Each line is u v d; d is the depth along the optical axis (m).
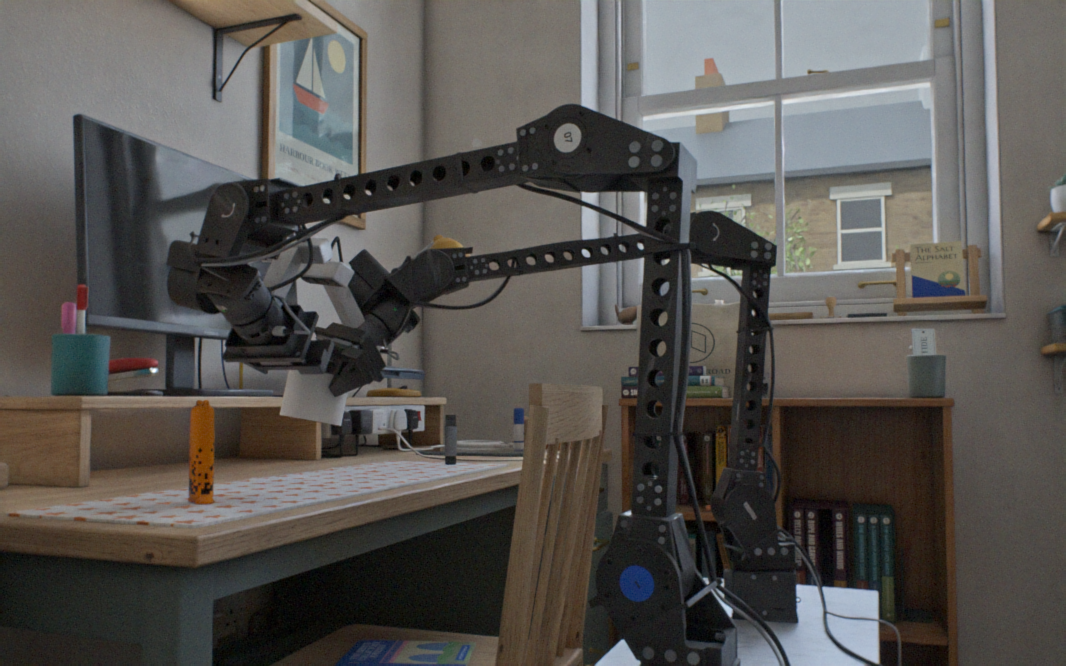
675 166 0.740
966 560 2.061
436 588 1.729
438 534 1.733
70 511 0.889
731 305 2.178
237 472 1.401
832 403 1.905
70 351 1.189
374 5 2.377
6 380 1.318
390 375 1.891
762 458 2.077
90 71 1.476
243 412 1.745
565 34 2.492
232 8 1.679
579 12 2.480
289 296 1.742
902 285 2.231
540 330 2.475
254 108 1.885
